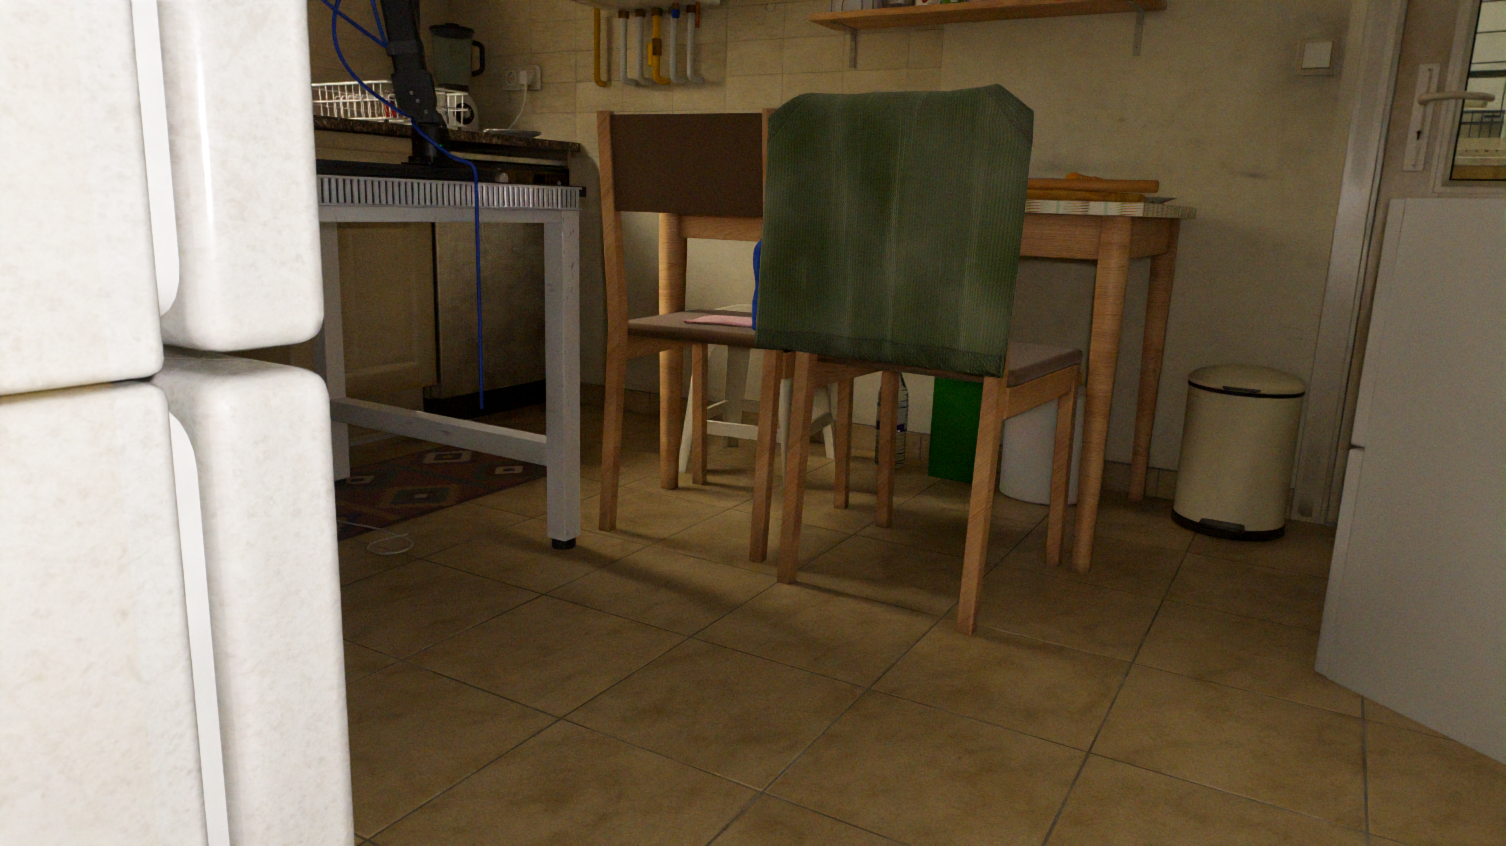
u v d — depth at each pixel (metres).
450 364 3.069
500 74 3.535
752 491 2.563
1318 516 2.440
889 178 1.669
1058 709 1.486
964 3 2.511
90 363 0.304
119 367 0.311
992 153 1.556
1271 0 2.324
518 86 3.483
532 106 3.486
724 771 1.294
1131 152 2.530
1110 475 2.679
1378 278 1.499
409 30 1.617
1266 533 2.290
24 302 0.286
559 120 3.436
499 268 3.194
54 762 0.310
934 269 1.641
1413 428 1.464
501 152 3.564
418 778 1.256
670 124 1.966
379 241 2.799
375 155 2.756
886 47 2.808
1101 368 1.954
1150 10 2.449
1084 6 2.428
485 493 2.464
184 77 0.321
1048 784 1.289
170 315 0.342
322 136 2.600
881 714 1.453
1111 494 2.646
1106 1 2.363
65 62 0.287
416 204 1.589
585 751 1.330
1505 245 1.337
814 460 2.899
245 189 0.339
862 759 1.333
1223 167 2.431
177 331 0.344
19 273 0.284
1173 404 2.578
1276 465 2.261
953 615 1.819
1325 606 1.608
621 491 2.525
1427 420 1.444
